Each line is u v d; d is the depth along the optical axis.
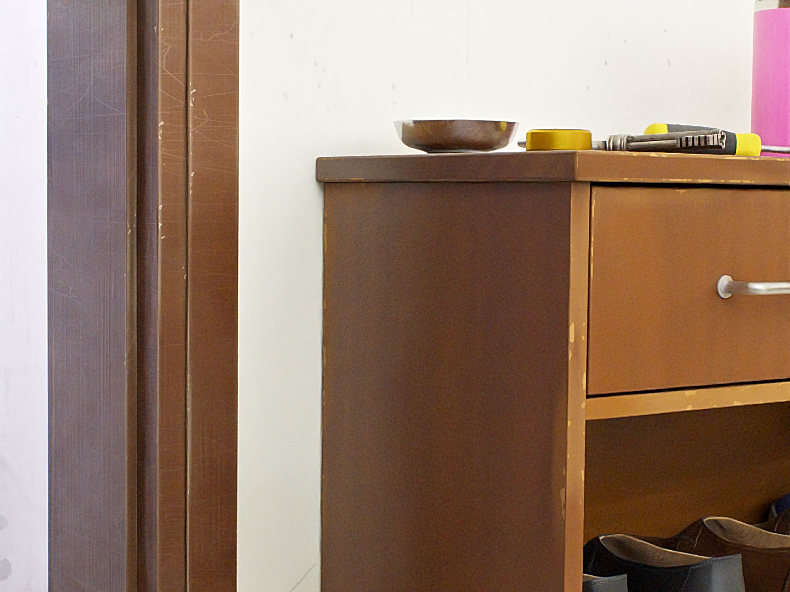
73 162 1.420
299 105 1.383
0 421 2.847
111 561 1.378
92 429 1.403
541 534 1.169
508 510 1.200
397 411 1.315
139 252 1.340
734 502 1.715
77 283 1.420
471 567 1.239
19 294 2.854
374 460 1.345
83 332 1.413
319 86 1.394
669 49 1.636
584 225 1.141
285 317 1.387
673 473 1.658
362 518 1.362
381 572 1.341
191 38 1.314
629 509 1.625
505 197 1.193
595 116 1.583
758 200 1.245
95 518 1.403
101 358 1.383
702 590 1.277
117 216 1.350
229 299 1.349
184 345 1.331
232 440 1.359
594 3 1.573
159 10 1.300
